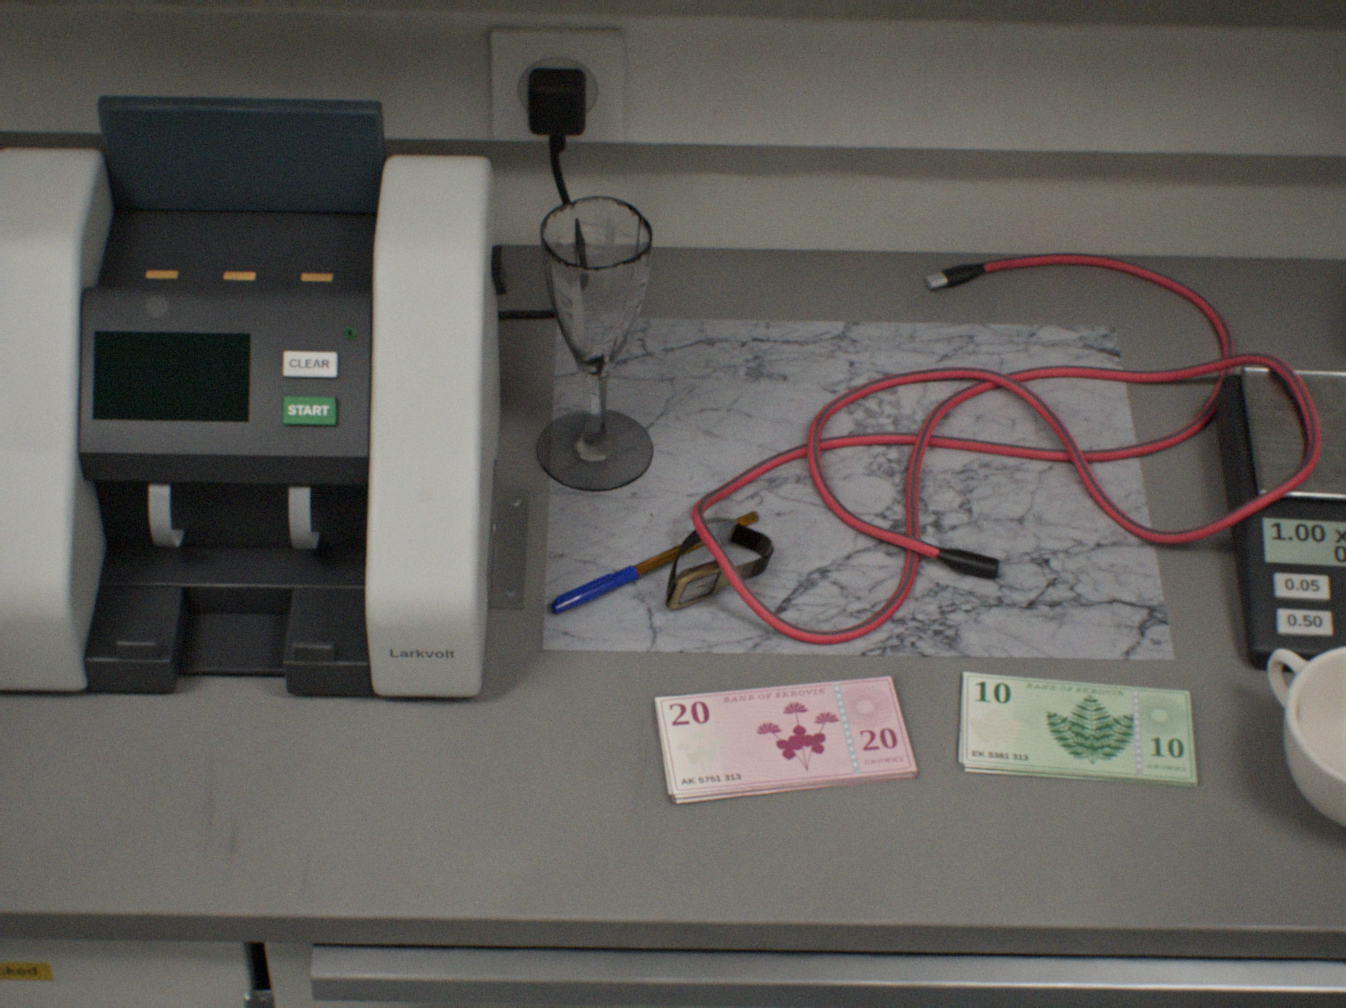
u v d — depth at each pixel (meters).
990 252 1.808
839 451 1.664
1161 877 1.438
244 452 1.464
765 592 1.578
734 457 1.658
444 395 1.462
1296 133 1.675
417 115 1.666
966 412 1.691
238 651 1.525
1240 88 1.649
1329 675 1.470
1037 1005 1.441
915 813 1.466
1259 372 1.654
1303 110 1.661
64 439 1.458
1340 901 1.430
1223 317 1.762
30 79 1.647
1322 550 1.564
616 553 1.598
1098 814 1.468
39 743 1.487
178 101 1.502
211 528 1.538
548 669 1.533
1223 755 1.499
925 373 1.704
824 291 1.772
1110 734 1.500
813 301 1.765
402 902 1.416
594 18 1.613
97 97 1.657
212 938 1.425
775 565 1.594
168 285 1.508
